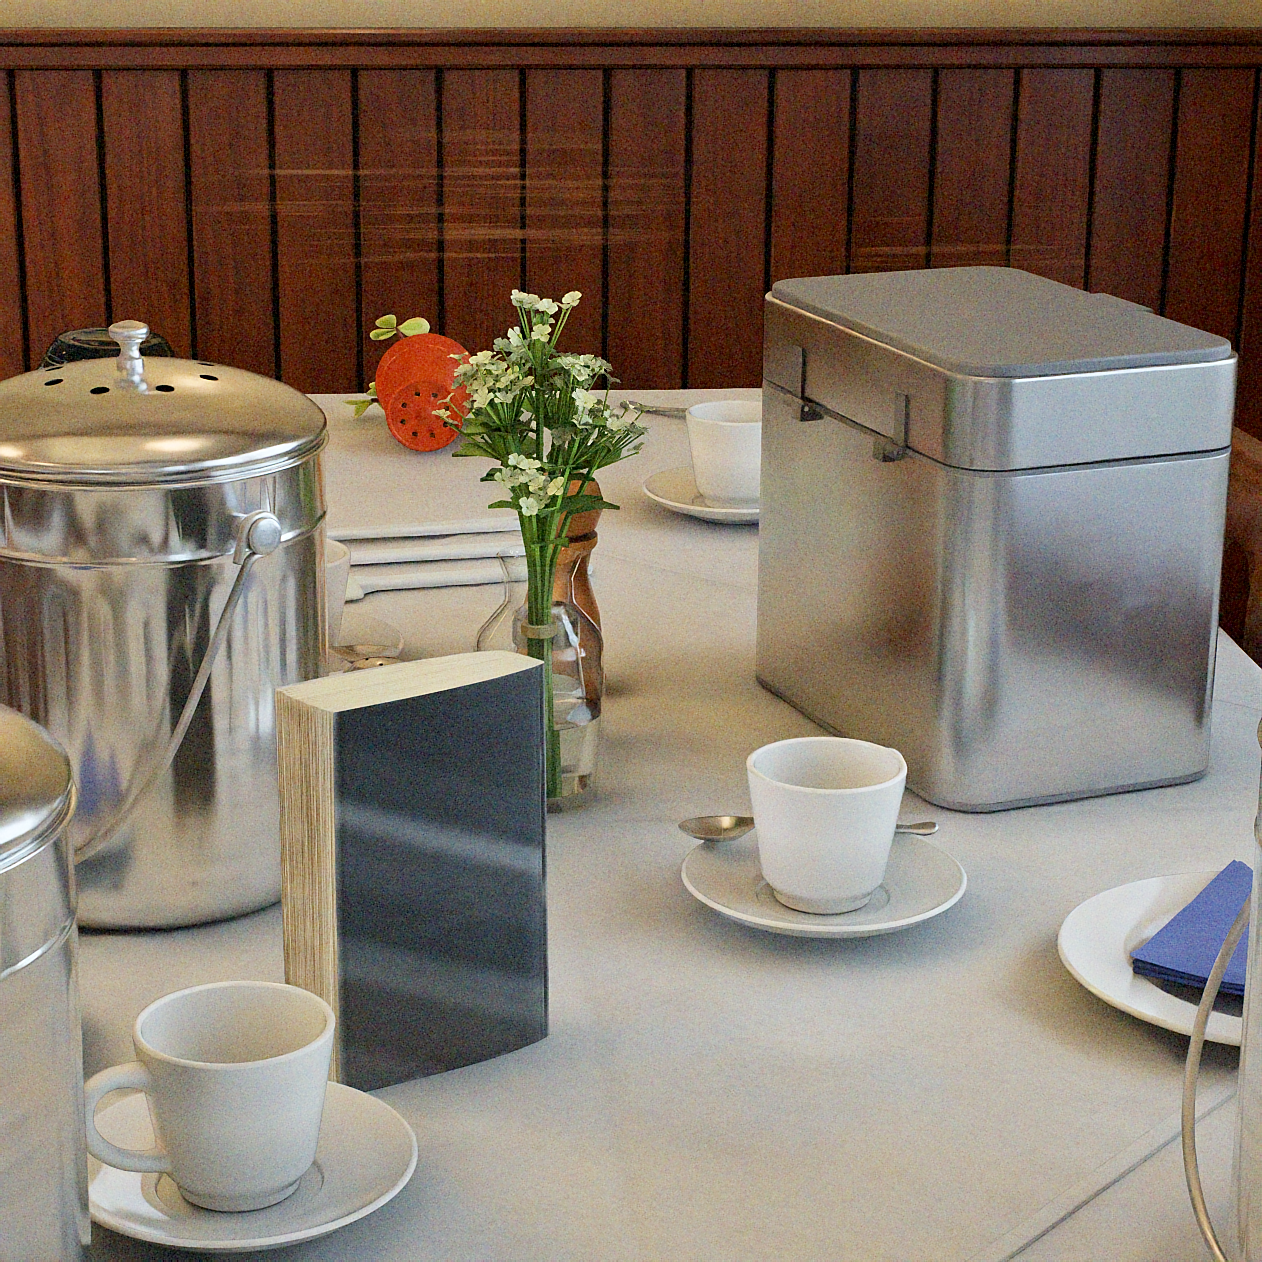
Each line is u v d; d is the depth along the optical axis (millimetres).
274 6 3177
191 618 1334
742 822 1453
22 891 880
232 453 1323
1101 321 1586
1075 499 1506
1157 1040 1277
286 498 1354
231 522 1330
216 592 1336
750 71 3234
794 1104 1214
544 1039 1272
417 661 1227
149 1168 1095
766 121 3253
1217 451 1534
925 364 1505
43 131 3175
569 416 1491
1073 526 1510
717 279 3303
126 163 3195
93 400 1338
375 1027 1214
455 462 2288
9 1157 895
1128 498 1519
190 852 1368
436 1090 1222
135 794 1352
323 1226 1068
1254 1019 1006
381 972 1209
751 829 1439
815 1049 1264
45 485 1307
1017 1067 1250
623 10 3216
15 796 882
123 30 3132
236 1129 1081
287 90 3189
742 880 1425
